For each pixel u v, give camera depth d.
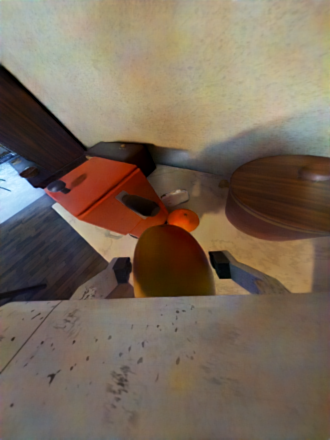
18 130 0.651
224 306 0.055
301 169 0.165
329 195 0.156
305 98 0.202
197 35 0.201
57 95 0.543
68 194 0.170
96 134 0.676
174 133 0.400
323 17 0.143
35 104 0.655
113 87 0.365
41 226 1.692
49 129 0.737
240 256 0.266
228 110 0.270
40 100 0.661
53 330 0.054
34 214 1.923
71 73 0.399
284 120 0.238
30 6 0.289
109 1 0.218
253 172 0.216
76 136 0.850
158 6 0.196
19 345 0.051
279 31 0.164
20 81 0.597
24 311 0.065
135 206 0.136
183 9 0.186
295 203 0.163
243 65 0.204
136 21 0.222
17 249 1.524
